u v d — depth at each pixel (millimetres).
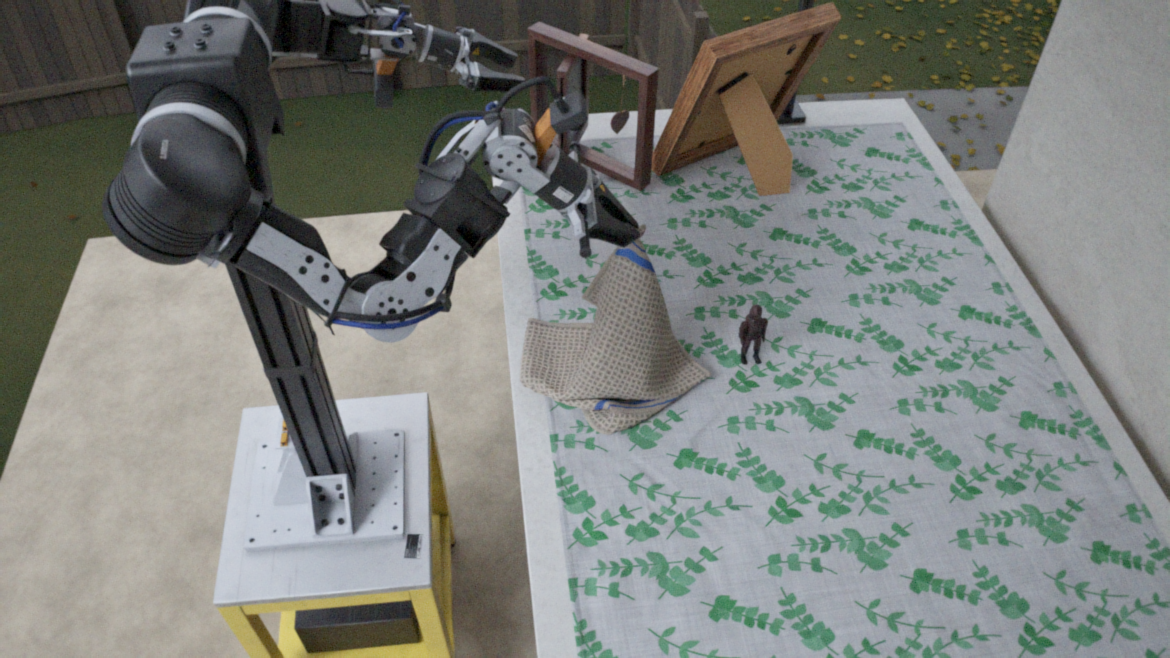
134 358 2187
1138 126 1139
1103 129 1211
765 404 1174
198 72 799
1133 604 972
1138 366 1186
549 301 1303
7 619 1692
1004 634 950
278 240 789
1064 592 985
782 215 1448
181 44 814
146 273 2405
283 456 1344
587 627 956
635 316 1086
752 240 1403
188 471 1956
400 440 1433
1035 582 994
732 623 961
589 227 965
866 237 1414
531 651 1686
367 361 2192
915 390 1194
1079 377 1215
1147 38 1100
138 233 738
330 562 1290
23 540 1820
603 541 1030
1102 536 1036
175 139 735
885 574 1003
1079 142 1268
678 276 1343
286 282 805
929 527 1046
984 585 992
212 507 1893
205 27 827
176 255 767
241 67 809
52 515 1865
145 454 1985
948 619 963
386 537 1317
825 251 1388
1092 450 1125
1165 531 1041
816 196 1485
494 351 2221
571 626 958
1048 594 983
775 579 998
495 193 935
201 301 2331
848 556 1019
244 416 1474
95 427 2035
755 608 973
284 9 1179
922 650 939
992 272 1361
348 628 1466
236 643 1681
